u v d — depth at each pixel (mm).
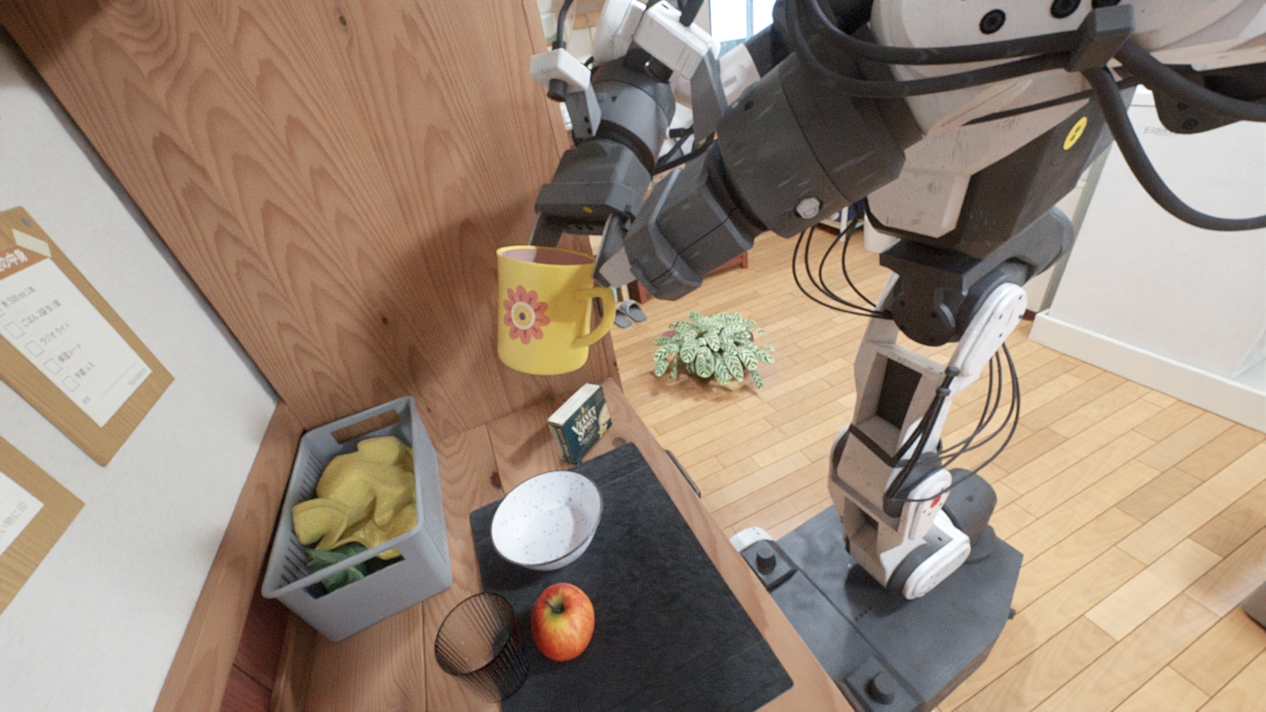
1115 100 168
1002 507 1470
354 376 757
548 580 597
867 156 231
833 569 1217
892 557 999
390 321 740
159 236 612
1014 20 173
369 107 607
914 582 1018
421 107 630
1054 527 1391
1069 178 550
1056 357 1998
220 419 594
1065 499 1460
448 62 619
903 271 693
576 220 467
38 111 491
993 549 1195
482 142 678
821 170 240
